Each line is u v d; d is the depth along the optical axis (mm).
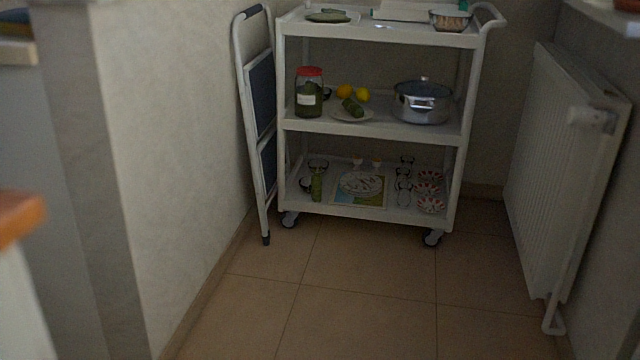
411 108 1768
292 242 1914
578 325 1344
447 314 1585
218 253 1680
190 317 1470
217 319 1536
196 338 1463
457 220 2087
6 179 1078
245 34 1697
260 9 1748
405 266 1801
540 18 1871
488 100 2054
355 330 1513
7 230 456
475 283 1725
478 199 2250
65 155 1015
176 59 1214
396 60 2050
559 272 1303
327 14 1744
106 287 1173
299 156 2252
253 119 1710
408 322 1549
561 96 1337
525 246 1532
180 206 1335
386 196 1969
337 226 2022
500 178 2203
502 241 1957
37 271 1196
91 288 1187
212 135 1507
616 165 1224
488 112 2077
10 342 500
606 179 1196
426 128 1764
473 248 1911
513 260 1848
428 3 1728
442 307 1613
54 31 890
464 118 1629
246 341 1460
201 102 1396
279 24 1595
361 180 2020
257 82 1730
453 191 1753
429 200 1949
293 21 1720
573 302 1403
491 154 2160
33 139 1012
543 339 1494
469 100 1594
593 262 1297
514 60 1961
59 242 1135
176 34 1197
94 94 935
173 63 1201
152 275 1216
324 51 2089
